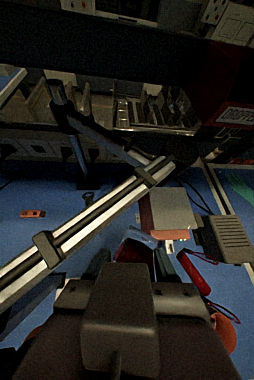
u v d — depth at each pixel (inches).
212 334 2.10
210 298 13.69
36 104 33.34
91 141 14.56
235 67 6.00
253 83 8.44
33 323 11.11
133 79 10.02
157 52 8.21
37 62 8.44
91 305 2.00
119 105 92.08
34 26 7.01
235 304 13.71
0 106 29.48
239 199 21.06
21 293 2.55
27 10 6.51
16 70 34.75
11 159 19.29
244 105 6.85
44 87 37.17
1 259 13.04
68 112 7.86
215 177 22.99
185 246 16.10
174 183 20.97
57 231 3.11
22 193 16.80
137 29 7.27
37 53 8.03
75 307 2.73
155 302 2.71
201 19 61.79
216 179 22.77
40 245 2.64
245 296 14.21
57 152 15.81
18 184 17.35
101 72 9.10
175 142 5.17
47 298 12.02
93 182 18.62
